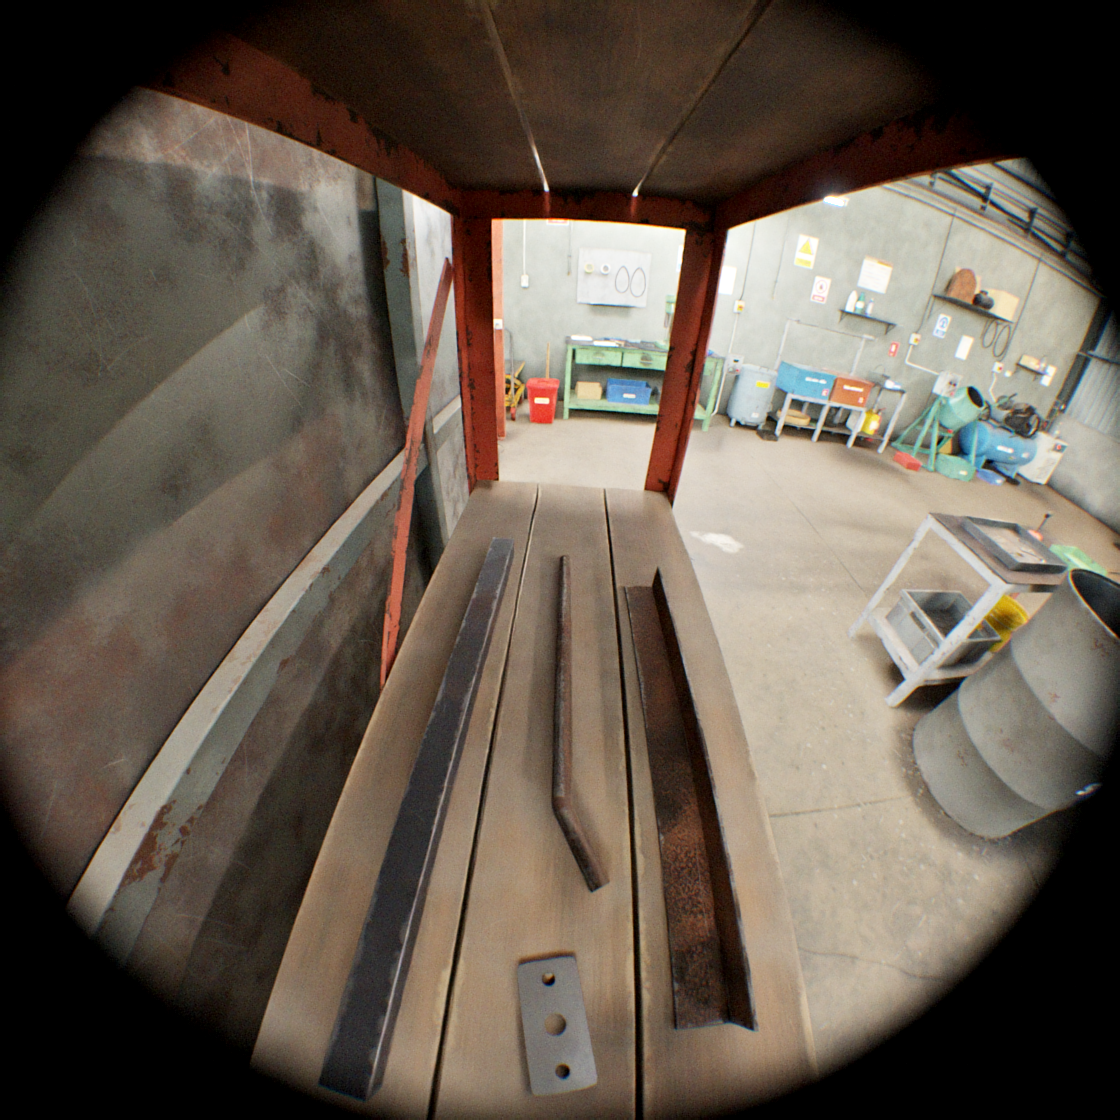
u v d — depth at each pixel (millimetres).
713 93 156
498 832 250
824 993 572
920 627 1333
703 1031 139
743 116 176
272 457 317
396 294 484
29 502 118
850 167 172
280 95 122
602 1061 130
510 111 204
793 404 4333
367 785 270
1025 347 3240
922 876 754
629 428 3879
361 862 222
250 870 258
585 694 355
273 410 310
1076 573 720
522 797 273
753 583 1950
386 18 98
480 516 607
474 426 649
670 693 351
